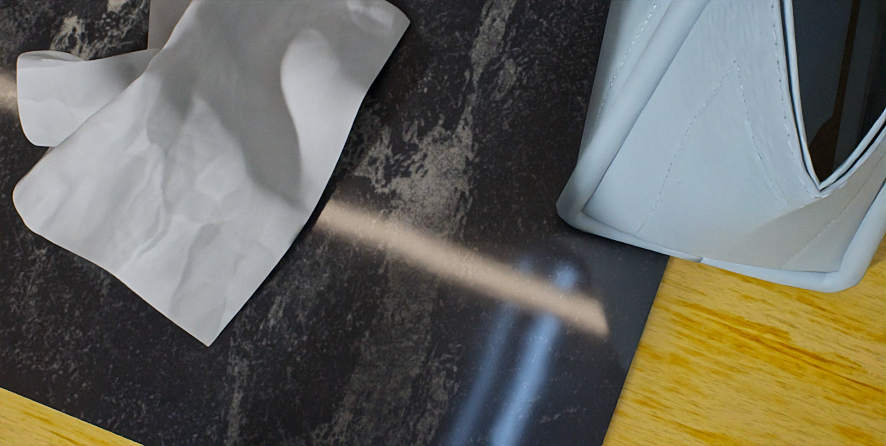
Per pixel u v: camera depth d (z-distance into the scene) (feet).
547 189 2.030
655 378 1.971
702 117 1.494
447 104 2.062
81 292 1.996
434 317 1.985
